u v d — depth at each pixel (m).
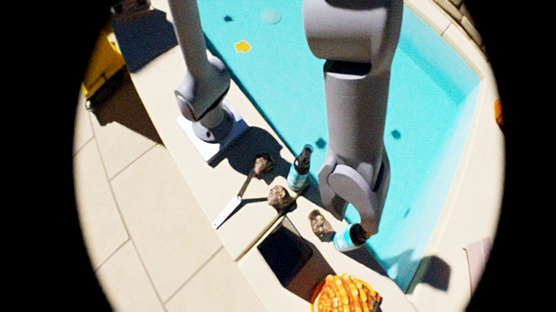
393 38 0.128
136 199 0.873
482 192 0.572
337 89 0.168
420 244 0.544
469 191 0.562
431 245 0.492
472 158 0.625
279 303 0.372
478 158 0.632
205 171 0.454
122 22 0.619
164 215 0.870
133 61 0.551
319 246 0.428
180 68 0.566
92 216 0.793
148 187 0.906
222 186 0.447
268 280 0.385
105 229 0.788
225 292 0.793
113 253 0.759
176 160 0.453
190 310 0.741
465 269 0.454
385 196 0.259
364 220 0.252
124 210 0.842
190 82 0.349
